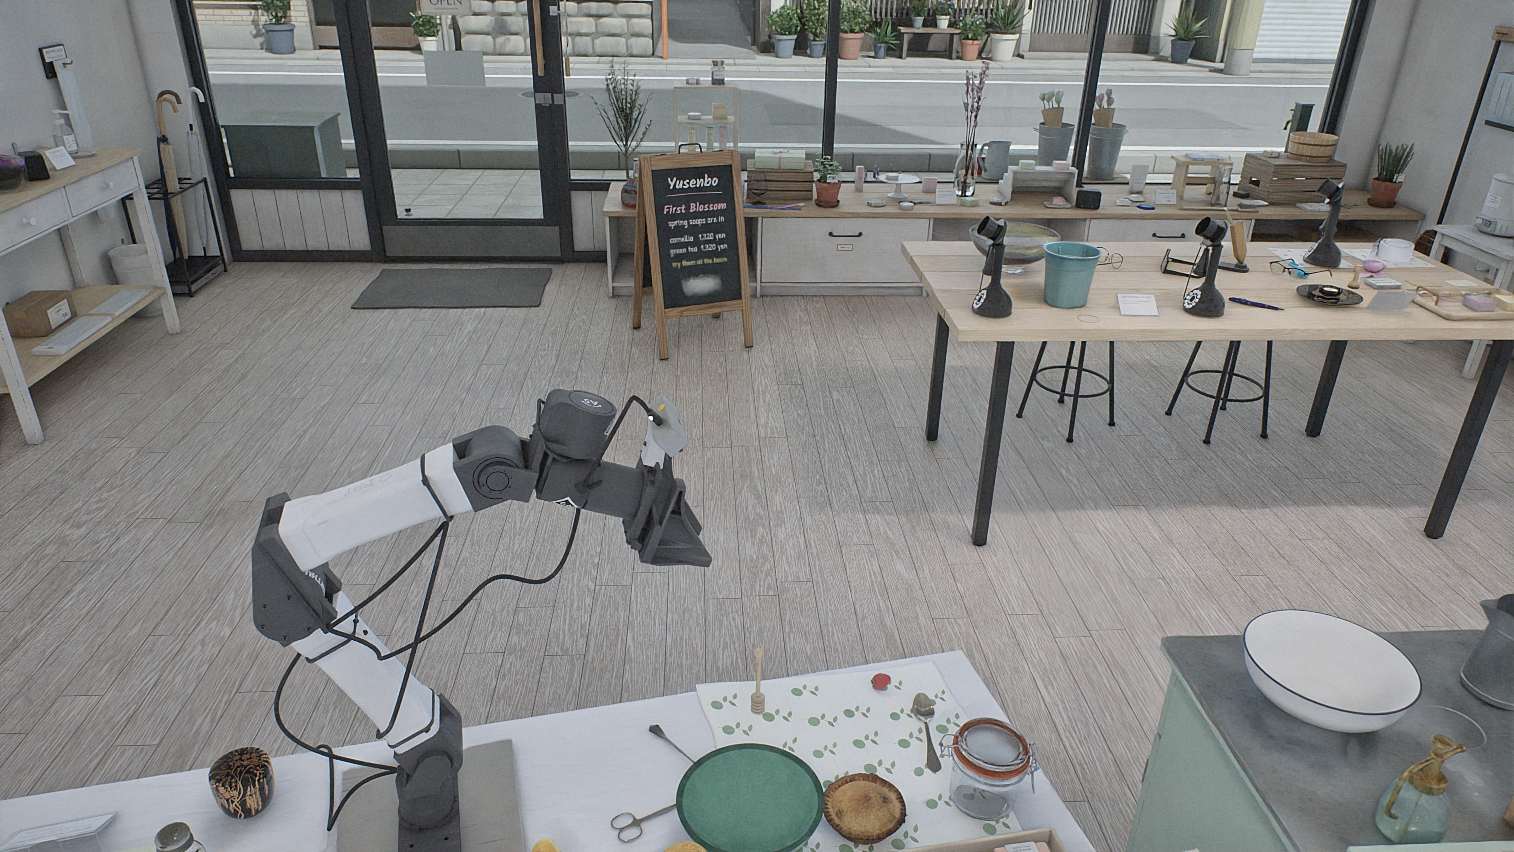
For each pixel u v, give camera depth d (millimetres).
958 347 4611
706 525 3210
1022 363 4456
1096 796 2238
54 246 4305
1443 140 5043
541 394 4068
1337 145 5532
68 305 4075
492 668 2579
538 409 1050
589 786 1301
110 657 2588
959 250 3418
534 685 2525
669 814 1263
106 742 2324
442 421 3833
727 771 1283
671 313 4374
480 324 4752
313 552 1011
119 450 3578
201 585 2872
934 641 2712
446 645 2657
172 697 2461
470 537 3121
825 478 3497
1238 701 1381
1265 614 1434
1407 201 5303
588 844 1219
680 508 1075
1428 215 5151
